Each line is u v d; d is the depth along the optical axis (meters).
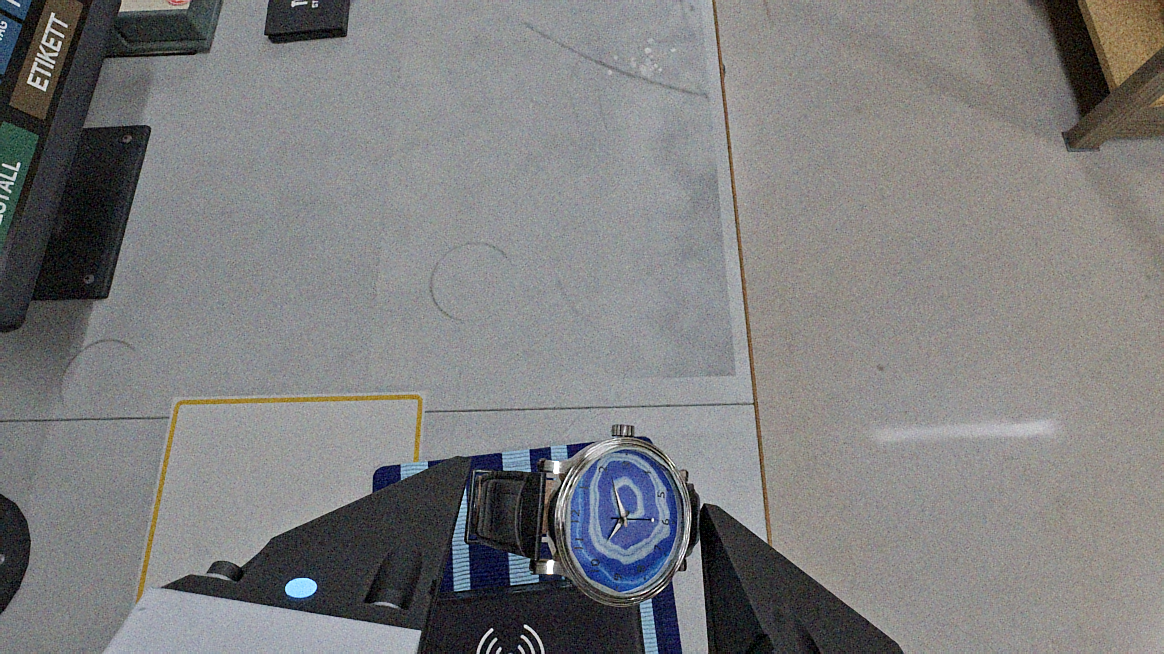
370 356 0.458
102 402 0.453
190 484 0.431
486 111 0.525
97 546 0.419
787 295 1.415
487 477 0.164
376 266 0.481
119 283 0.484
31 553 0.419
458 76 0.539
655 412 0.437
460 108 0.527
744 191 1.506
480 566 0.403
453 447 0.434
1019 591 1.198
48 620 0.405
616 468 0.156
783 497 1.271
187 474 0.433
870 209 1.479
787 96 1.593
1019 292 1.398
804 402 1.333
